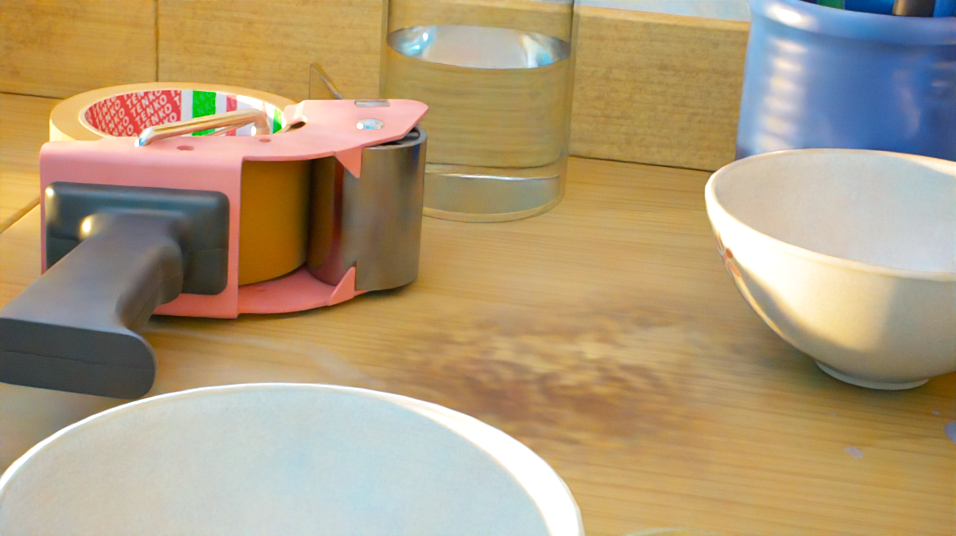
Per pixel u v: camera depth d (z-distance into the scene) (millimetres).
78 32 861
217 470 438
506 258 705
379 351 613
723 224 584
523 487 414
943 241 650
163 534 428
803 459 555
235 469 439
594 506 519
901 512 526
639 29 809
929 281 542
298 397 442
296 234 656
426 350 617
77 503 412
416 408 436
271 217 641
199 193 601
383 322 638
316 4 834
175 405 433
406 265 657
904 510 527
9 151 796
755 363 622
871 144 665
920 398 603
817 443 566
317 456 442
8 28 867
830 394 602
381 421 440
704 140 821
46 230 605
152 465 429
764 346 637
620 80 819
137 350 507
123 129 691
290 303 635
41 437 539
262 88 853
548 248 719
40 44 867
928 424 584
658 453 553
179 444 434
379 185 638
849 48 655
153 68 860
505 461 420
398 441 439
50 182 602
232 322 630
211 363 596
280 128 681
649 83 816
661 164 829
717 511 520
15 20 865
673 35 807
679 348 631
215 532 434
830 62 660
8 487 387
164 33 853
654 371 611
